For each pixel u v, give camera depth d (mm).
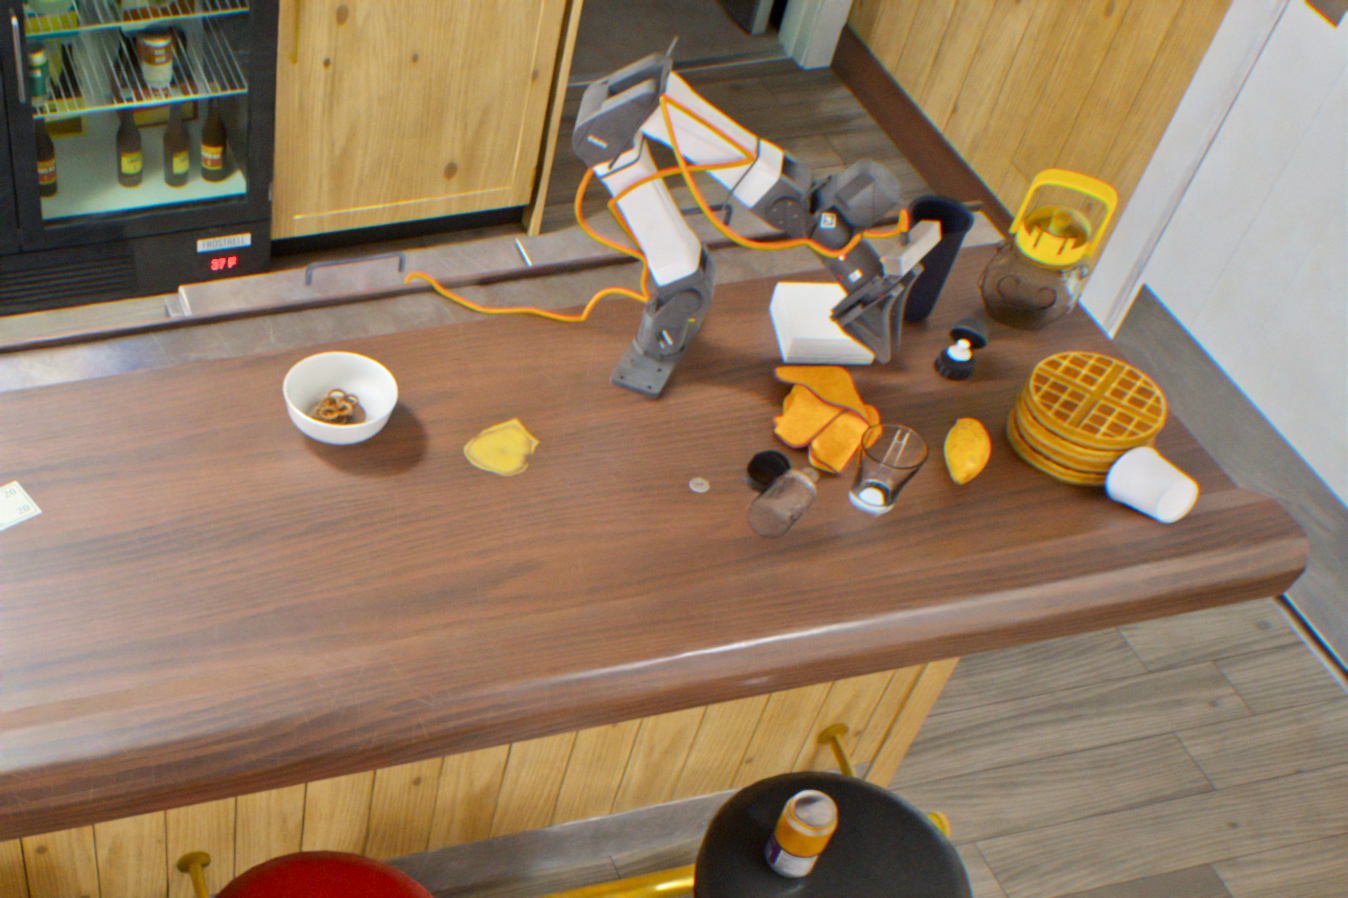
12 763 1814
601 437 2193
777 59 4730
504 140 3959
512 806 2873
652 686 1935
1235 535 2059
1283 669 3399
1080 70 3787
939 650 2020
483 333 2315
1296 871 3102
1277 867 3107
